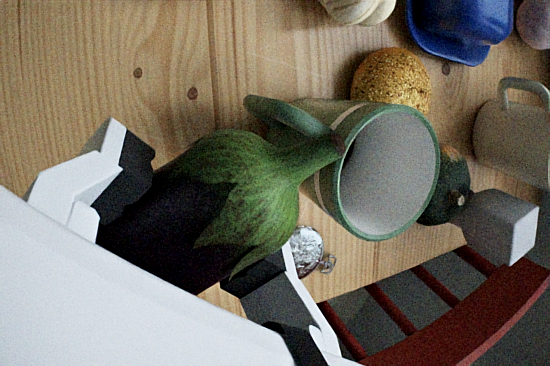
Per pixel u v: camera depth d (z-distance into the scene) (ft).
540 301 1.792
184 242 0.286
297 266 1.038
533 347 1.839
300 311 0.362
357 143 0.938
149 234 0.290
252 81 0.883
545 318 1.758
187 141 0.860
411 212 0.761
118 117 0.781
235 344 0.209
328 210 0.707
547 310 1.745
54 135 0.731
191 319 0.194
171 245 0.288
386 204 0.811
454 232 1.345
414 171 0.789
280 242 0.305
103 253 0.177
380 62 0.919
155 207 0.292
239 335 0.217
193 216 0.282
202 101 0.849
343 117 0.679
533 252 1.823
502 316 1.133
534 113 1.033
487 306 1.198
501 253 1.051
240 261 0.300
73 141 0.753
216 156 0.283
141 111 0.799
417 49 1.050
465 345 1.086
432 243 1.305
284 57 0.897
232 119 0.889
